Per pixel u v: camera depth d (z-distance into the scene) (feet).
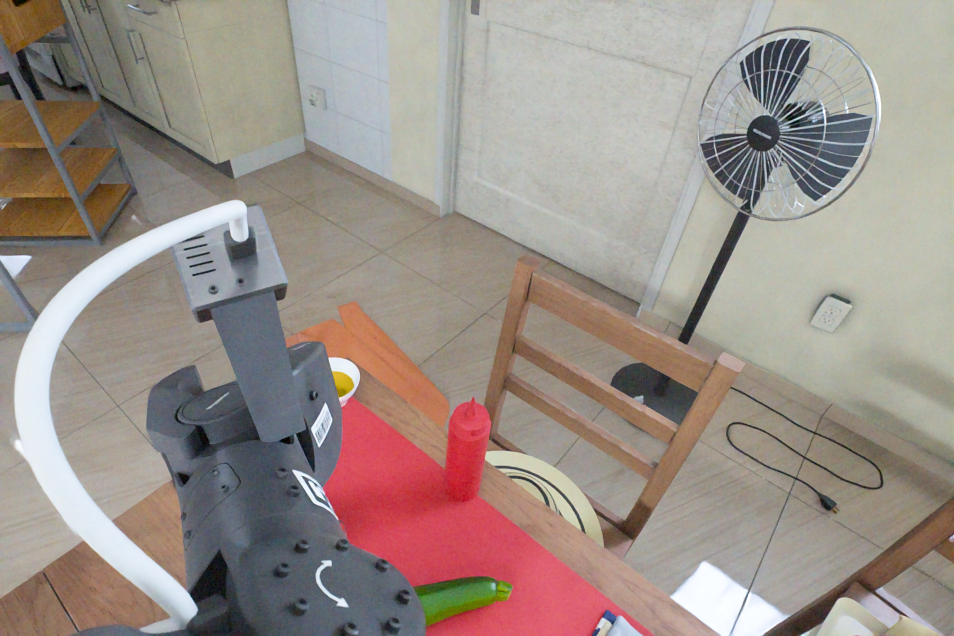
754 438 5.878
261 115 9.286
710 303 6.419
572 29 6.118
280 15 8.682
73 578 2.182
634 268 7.204
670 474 3.020
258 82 8.949
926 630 2.882
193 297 0.742
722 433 5.908
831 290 5.440
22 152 8.088
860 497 5.400
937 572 4.868
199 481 0.803
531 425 5.872
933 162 4.417
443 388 6.197
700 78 5.499
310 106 9.678
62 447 5.386
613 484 5.385
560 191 7.384
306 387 1.052
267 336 0.810
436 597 2.066
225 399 0.945
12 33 6.118
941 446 5.493
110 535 0.456
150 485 5.133
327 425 1.126
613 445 3.233
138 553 0.476
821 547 4.993
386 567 0.628
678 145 5.993
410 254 8.057
